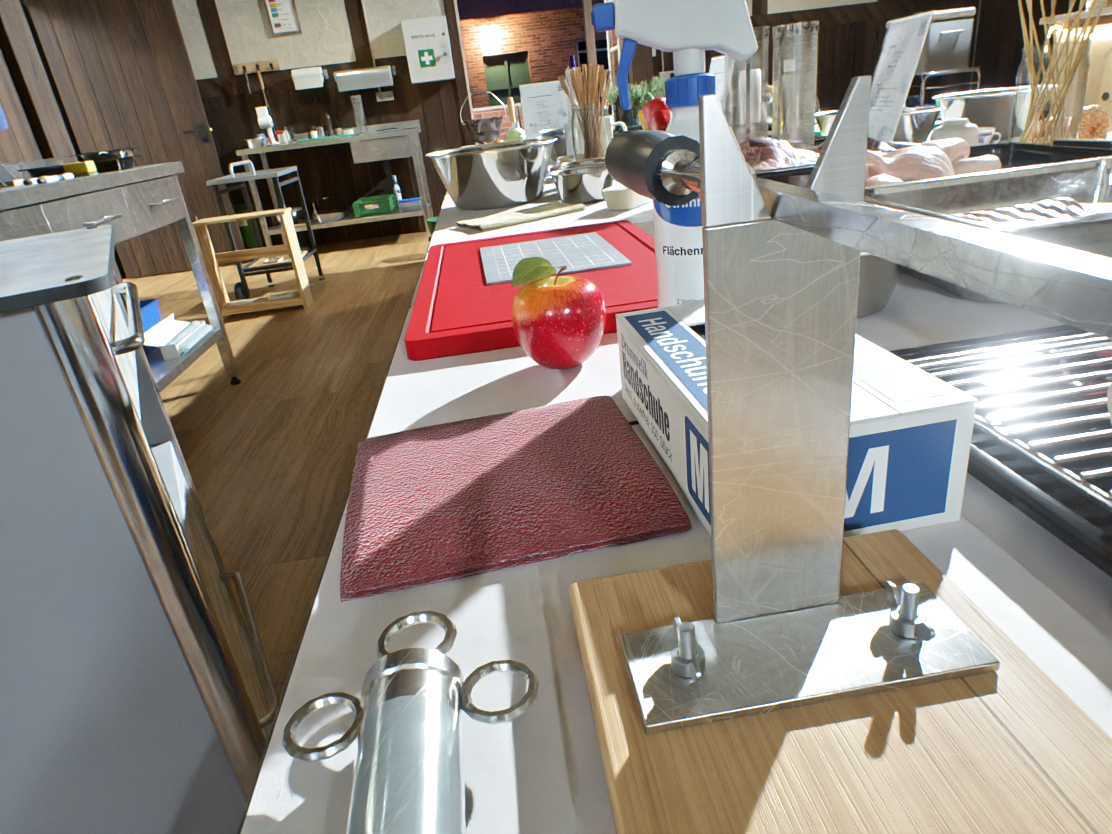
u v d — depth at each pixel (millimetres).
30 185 1913
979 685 230
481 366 633
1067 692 248
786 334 220
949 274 129
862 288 612
